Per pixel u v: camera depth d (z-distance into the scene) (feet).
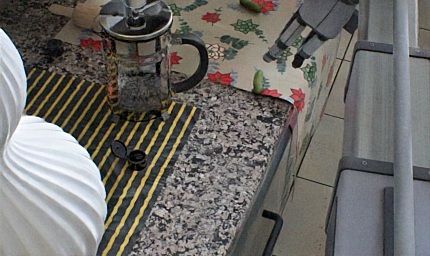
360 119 2.239
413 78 2.390
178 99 3.897
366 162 2.061
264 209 4.137
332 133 7.623
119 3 3.496
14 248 2.348
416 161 2.120
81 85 3.940
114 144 3.493
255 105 3.887
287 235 6.645
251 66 4.102
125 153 3.517
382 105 2.289
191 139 3.685
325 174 7.203
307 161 7.320
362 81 2.369
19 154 2.489
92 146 3.617
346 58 8.534
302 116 4.058
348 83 2.595
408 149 1.984
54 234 2.428
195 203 3.386
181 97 3.909
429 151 2.151
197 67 4.088
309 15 3.449
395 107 2.118
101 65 4.074
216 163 3.573
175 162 3.562
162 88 3.614
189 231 3.269
